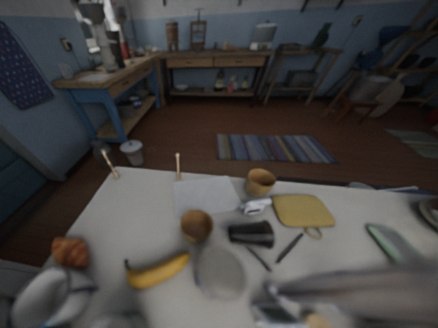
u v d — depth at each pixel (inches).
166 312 10.29
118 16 69.16
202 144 77.90
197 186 18.14
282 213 14.60
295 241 13.01
